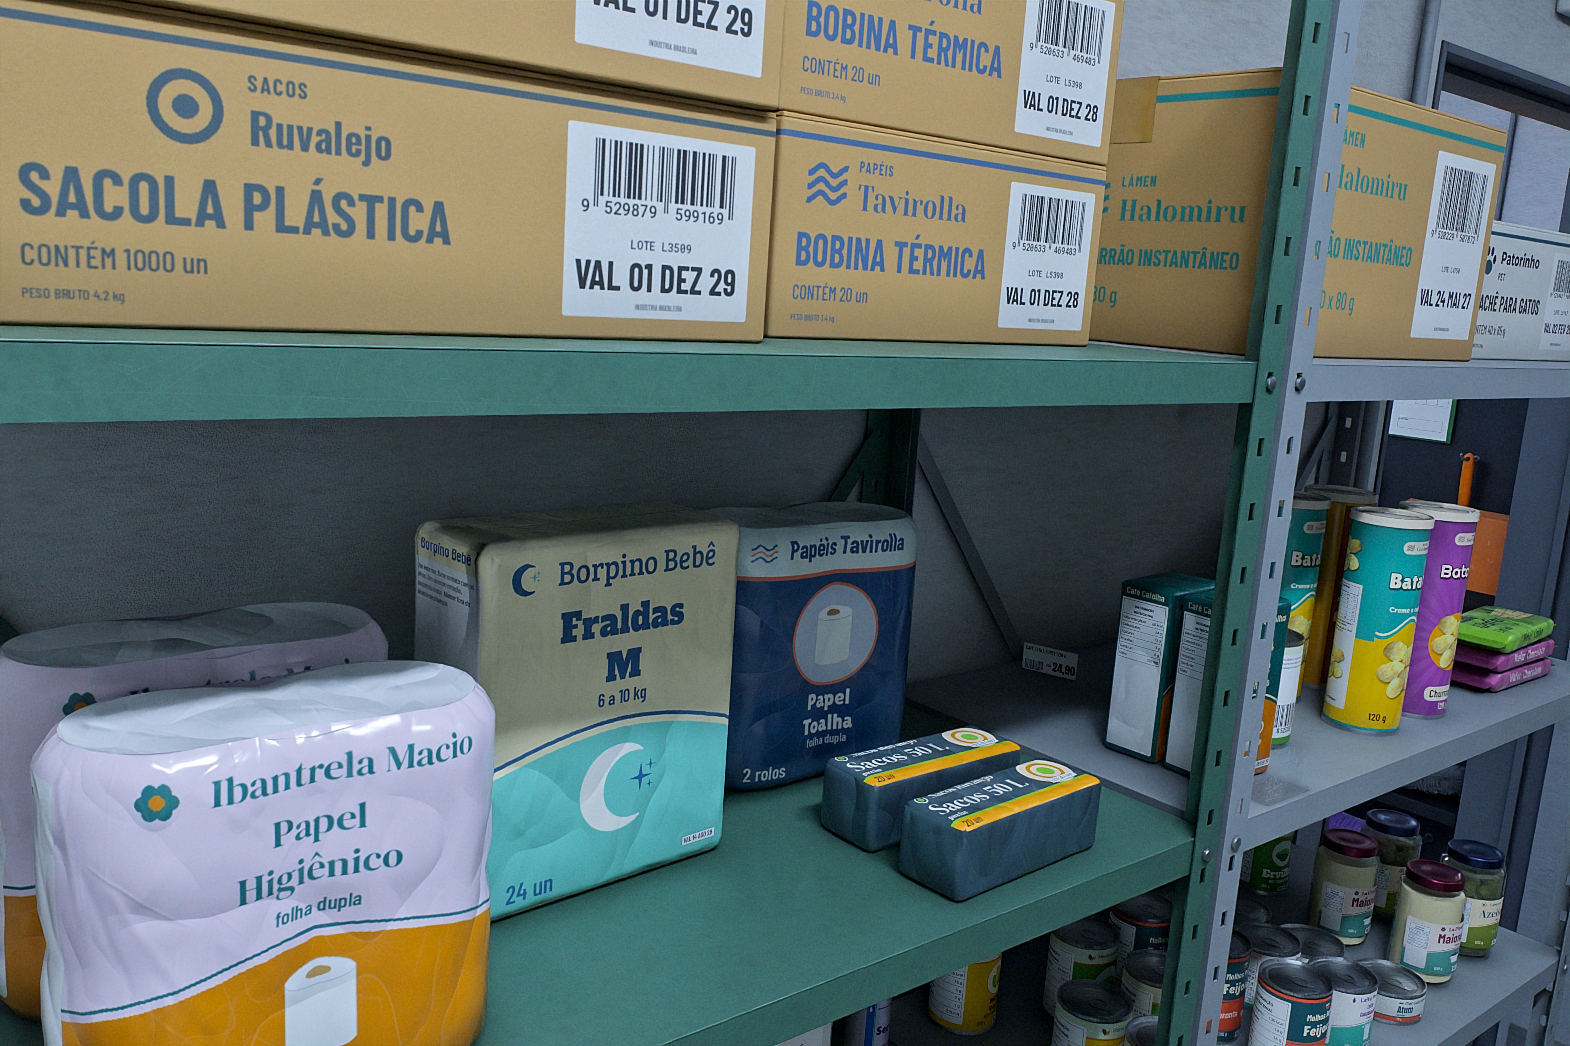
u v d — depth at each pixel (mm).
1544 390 1321
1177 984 1066
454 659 815
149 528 899
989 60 914
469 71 617
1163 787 1152
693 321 727
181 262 551
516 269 652
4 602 851
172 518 907
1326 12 940
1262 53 1623
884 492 1336
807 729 1093
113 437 874
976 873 912
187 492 910
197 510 917
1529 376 1291
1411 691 1396
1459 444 2973
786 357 686
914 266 902
